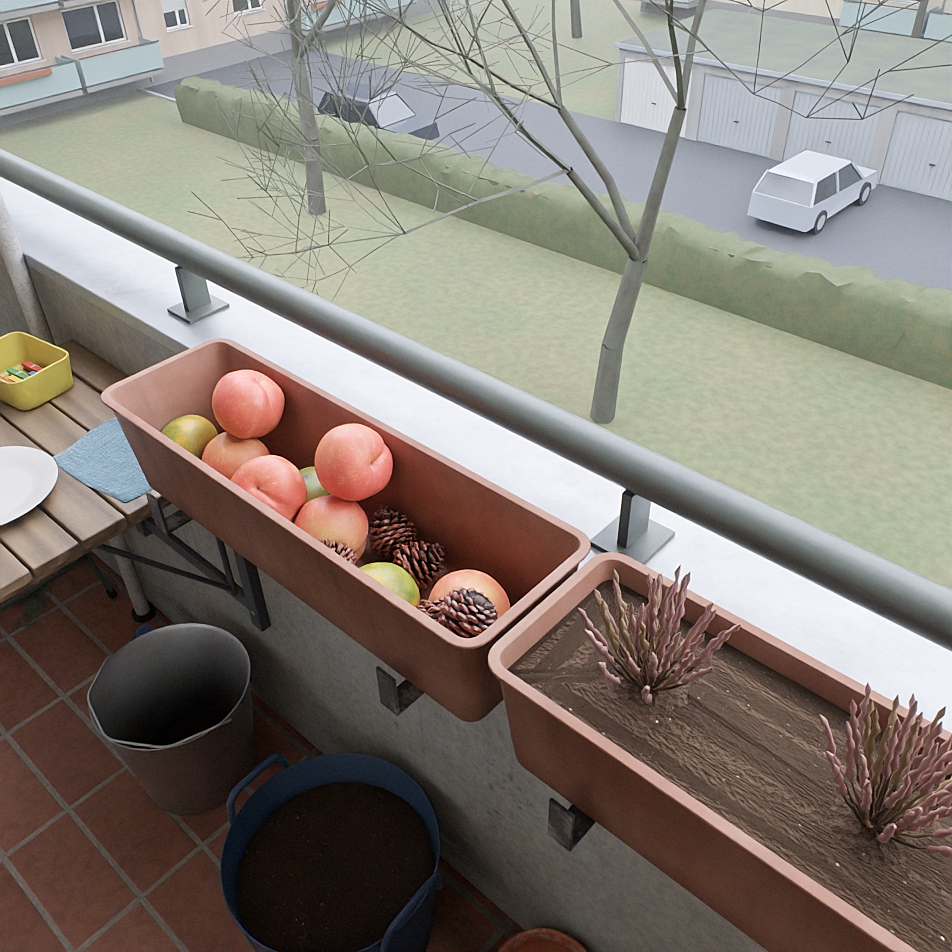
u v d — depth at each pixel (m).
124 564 1.957
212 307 1.347
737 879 0.660
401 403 1.148
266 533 0.945
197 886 1.575
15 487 1.272
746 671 0.761
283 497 0.975
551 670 0.769
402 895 1.379
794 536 0.777
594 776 0.729
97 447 1.351
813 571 0.767
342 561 0.841
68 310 1.558
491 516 0.935
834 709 0.730
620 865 1.169
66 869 1.605
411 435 1.094
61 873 1.599
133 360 1.467
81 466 1.316
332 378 1.198
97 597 2.123
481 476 0.933
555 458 1.052
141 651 1.697
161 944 1.499
